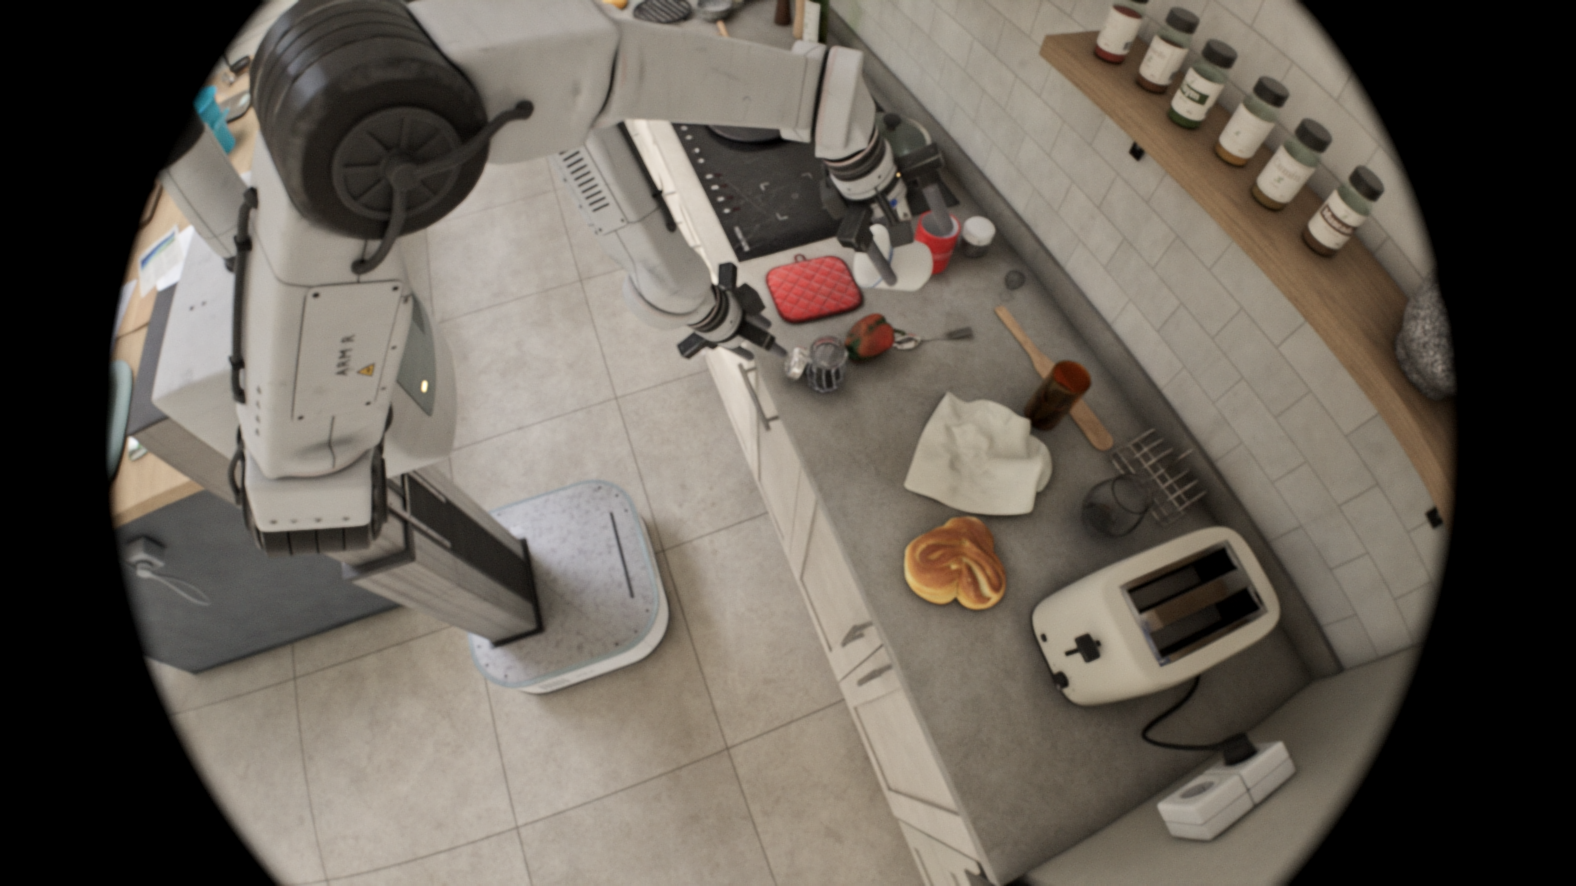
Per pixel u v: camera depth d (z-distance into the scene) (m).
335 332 0.331
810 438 0.983
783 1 1.573
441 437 0.707
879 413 1.010
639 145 1.874
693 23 1.631
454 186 0.299
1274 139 0.647
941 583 0.826
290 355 0.320
